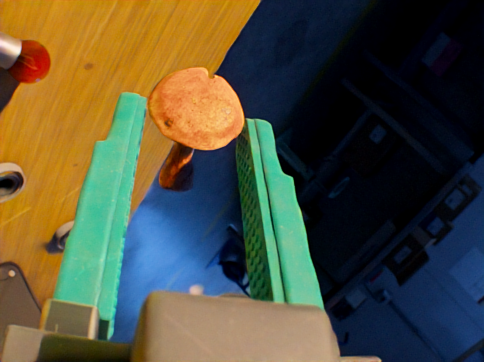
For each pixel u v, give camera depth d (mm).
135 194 389
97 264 97
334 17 1906
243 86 1830
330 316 3383
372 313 3161
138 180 375
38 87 226
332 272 3339
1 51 174
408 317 2987
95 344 72
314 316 67
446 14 2172
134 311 3070
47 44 210
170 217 2297
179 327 58
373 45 2456
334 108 2783
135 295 2826
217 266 3678
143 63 274
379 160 2581
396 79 2265
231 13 295
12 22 185
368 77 2797
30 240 323
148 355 54
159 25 258
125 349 74
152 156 363
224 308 63
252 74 1807
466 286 2713
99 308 89
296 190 3462
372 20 2196
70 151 285
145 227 2177
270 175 145
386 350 3110
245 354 58
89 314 84
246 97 1916
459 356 2761
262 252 123
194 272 3350
